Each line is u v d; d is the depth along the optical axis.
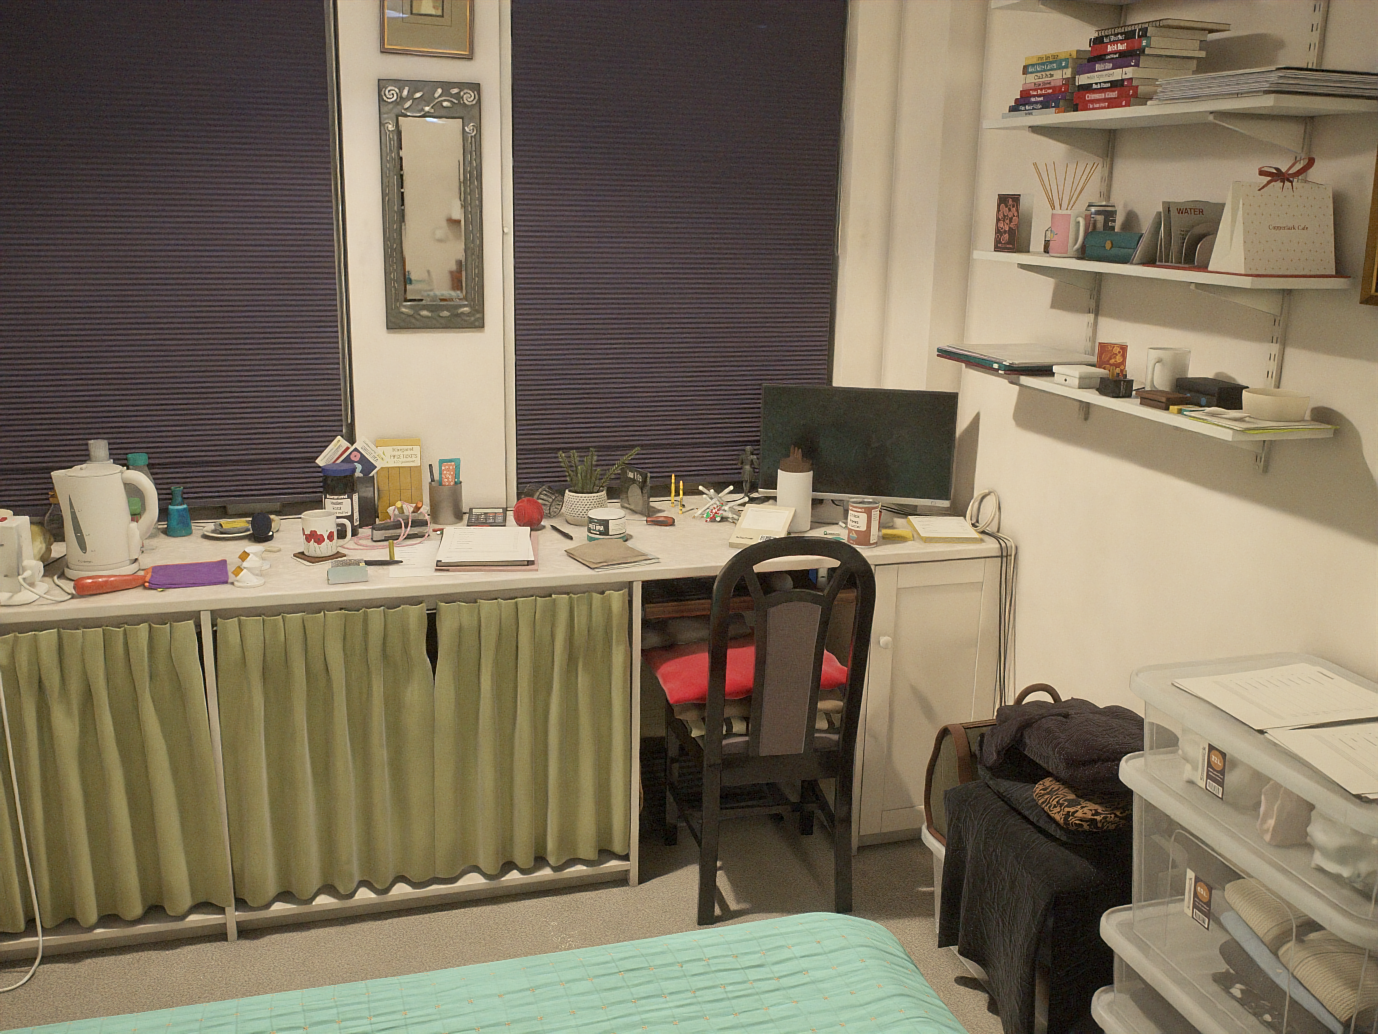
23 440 3.080
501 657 2.908
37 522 3.212
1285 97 1.987
